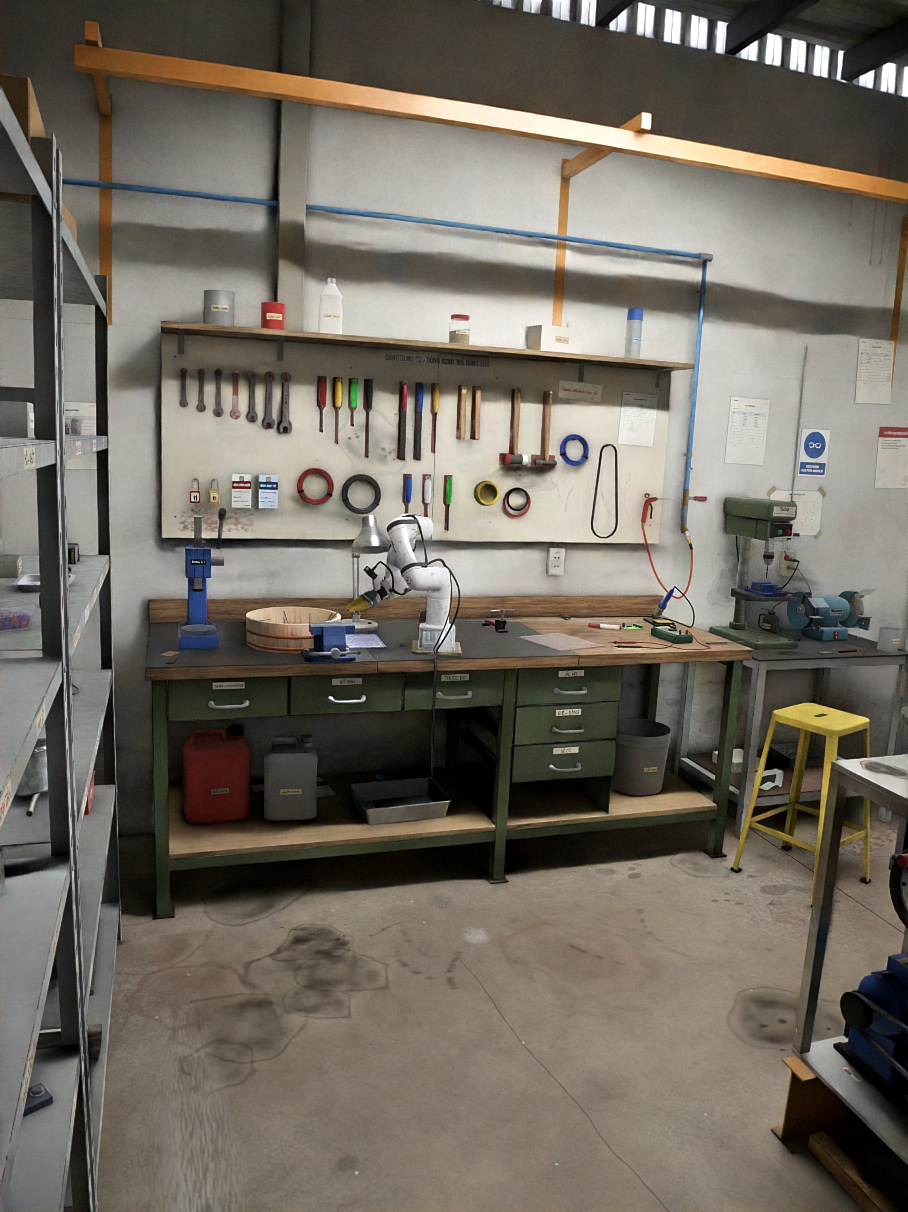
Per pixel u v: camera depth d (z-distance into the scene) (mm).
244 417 3387
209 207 3244
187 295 3277
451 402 3618
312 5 3223
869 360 4221
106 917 2696
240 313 3345
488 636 3463
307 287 3401
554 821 3360
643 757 3596
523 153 3556
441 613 3140
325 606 3611
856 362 4205
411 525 3138
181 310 3280
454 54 3406
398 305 3516
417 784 3534
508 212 3580
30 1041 1024
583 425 3808
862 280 4137
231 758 3174
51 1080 1458
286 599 3559
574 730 3254
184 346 3277
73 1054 1524
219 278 3300
